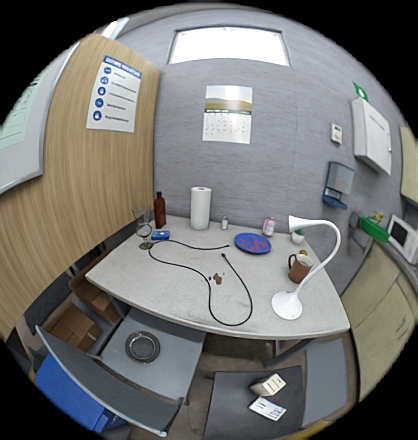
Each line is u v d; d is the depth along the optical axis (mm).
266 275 516
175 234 766
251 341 843
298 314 336
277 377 245
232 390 296
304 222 281
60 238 338
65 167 299
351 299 779
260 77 451
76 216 406
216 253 636
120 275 458
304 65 270
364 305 566
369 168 456
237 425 132
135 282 442
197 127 710
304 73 320
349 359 380
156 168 887
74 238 407
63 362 88
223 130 688
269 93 501
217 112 640
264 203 831
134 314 586
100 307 626
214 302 404
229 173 803
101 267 474
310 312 341
